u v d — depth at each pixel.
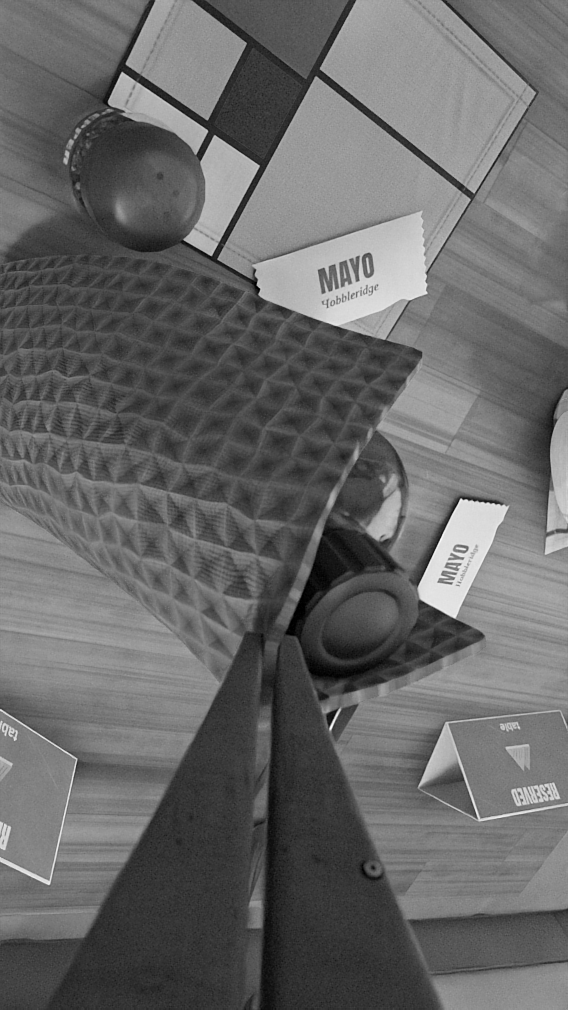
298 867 0.117
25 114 0.295
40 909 0.506
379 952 0.107
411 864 0.649
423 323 0.404
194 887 0.112
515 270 0.410
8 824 0.398
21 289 0.277
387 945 0.108
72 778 0.447
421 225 0.371
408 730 0.561
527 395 0.454
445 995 1.170
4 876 0.479
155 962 0.102
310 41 0.319
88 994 0.097
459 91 0.352
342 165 0.348
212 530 0.185
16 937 0.952
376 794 0.584
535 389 0.454
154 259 0.338
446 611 0.509
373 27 0.325
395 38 0.331
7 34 0.281
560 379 0.457
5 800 0.401
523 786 0.567
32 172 0.305
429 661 0.192
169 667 0.450
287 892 0.114
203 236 0.340
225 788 0.129
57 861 0.491
